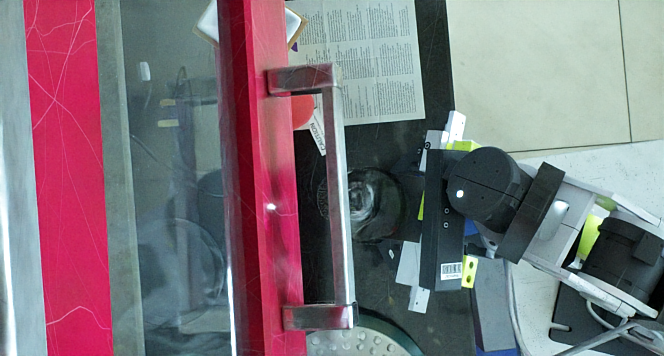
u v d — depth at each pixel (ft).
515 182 2.059
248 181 1.358
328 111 1.403
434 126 3.570
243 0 1.367
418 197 3.561
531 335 3.520
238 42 1.368
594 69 6.413
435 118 3.571
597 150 3.544
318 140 3.560
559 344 3.519
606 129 6.399
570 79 6.410
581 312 3.490
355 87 3.572
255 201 1.354
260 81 1.395
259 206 1.357
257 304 1.349
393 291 3.549
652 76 6.411
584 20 6.424
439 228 2.254
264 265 1.355
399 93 3.571
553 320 3.496
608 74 6.411
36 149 0.734
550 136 6.397
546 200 2.034
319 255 3.553
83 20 0.831
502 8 6.427
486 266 5.545
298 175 3.564
